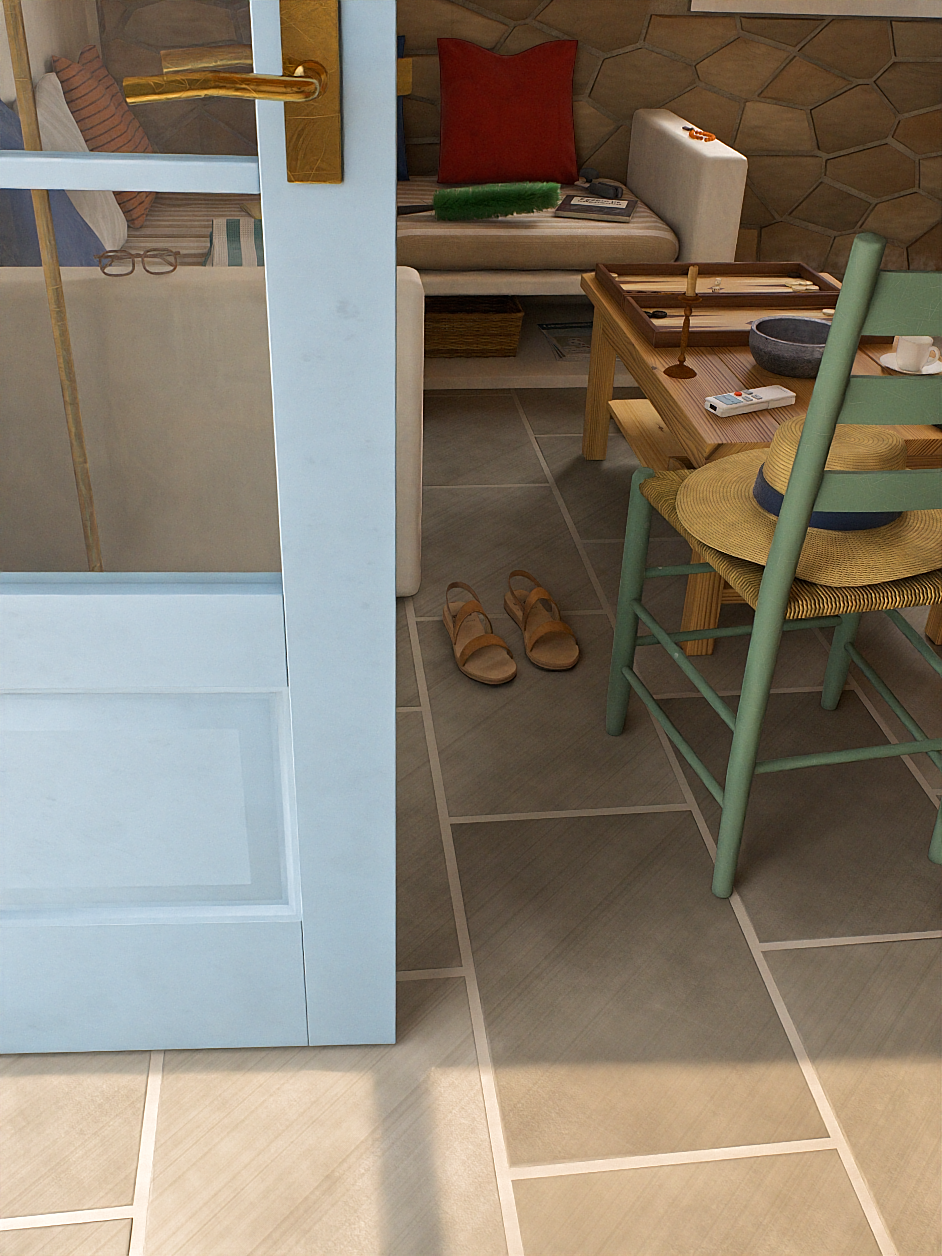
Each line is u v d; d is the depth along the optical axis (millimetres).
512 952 1521
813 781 1837
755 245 3889
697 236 3072
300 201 886
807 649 2161
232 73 784
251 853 1223
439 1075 1362
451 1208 1225
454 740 1896
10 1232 1187
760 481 1556
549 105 3456
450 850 1680
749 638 2186
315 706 1126
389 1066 1369
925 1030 1437
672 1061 1388
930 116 3739
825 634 2205
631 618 1796
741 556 1457
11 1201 1215
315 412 973
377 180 881
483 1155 1278
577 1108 1330
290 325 934
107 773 1158
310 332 938
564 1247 1194
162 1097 1324
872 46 3606
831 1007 1462
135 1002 1321
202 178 879
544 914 1579
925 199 3881
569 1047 1399
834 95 3691
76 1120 1297
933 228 3941
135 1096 1325
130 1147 1271
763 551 1464
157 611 1062
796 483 1290
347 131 862
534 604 2223
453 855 1672
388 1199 1231
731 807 1543
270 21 822
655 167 3385
